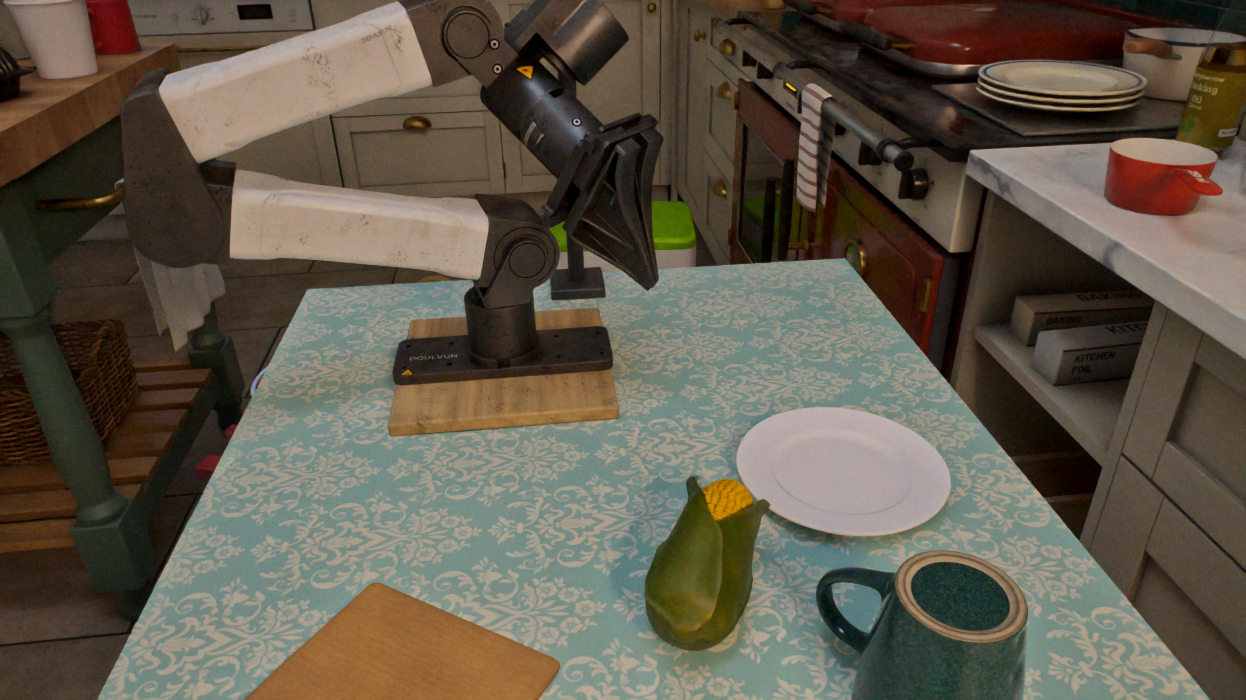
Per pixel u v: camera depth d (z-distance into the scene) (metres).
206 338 2.006
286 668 0.511
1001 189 0.964
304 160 3.166
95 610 1.630
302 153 3.153
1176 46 1.152
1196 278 0.705
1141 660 0.512
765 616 0.547
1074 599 0.555
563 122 0.668
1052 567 0.580
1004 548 0.597
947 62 1.334
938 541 0.604
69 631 1.585
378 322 0.912
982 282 1.104
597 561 0.592
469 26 0.630
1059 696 0.491
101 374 1.732
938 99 1.241
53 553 1.769
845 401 0.764
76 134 1.368
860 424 0.712
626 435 0.723
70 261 3.114
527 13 0.680
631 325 0.897
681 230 2.258
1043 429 1.235
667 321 0.903
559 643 0.530
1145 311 1.069
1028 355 1.062
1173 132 1.073
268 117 0.627
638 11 3.062
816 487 0.650
